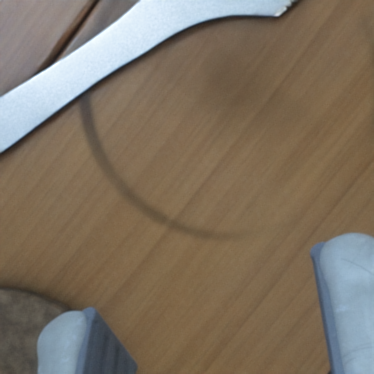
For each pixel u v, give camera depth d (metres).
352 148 0.259
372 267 0.137
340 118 0.259
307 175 0.262
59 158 0.273
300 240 0.263
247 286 0.266
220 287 0.267
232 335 0.268
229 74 0.264
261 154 0.263
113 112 0.270
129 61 0.265
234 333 0.267
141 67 0.268
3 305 0.271
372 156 0.258
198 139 0.266
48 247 0.275
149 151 0.269
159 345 0.271
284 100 0.262
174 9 0.262
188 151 0.267
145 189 0.269
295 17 0.260
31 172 0.275
